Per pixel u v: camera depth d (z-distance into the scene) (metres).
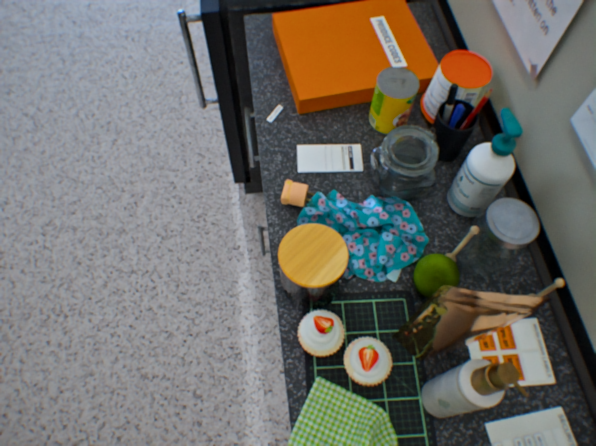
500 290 0.753
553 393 0.679
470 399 0.534
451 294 0.520
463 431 0.654
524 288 0.755
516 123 0.653
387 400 0.670
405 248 0.766
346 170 0.854
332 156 0.868
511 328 0.722
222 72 1.262
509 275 0.765
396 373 0.688
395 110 0.836
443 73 0.819
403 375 0.686
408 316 0.728
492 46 0.846
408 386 0.679
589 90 0.614
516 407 0.670
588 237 0.648
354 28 0.970
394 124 0.871
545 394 0.678
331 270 0.653
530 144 0.763
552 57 0.681
